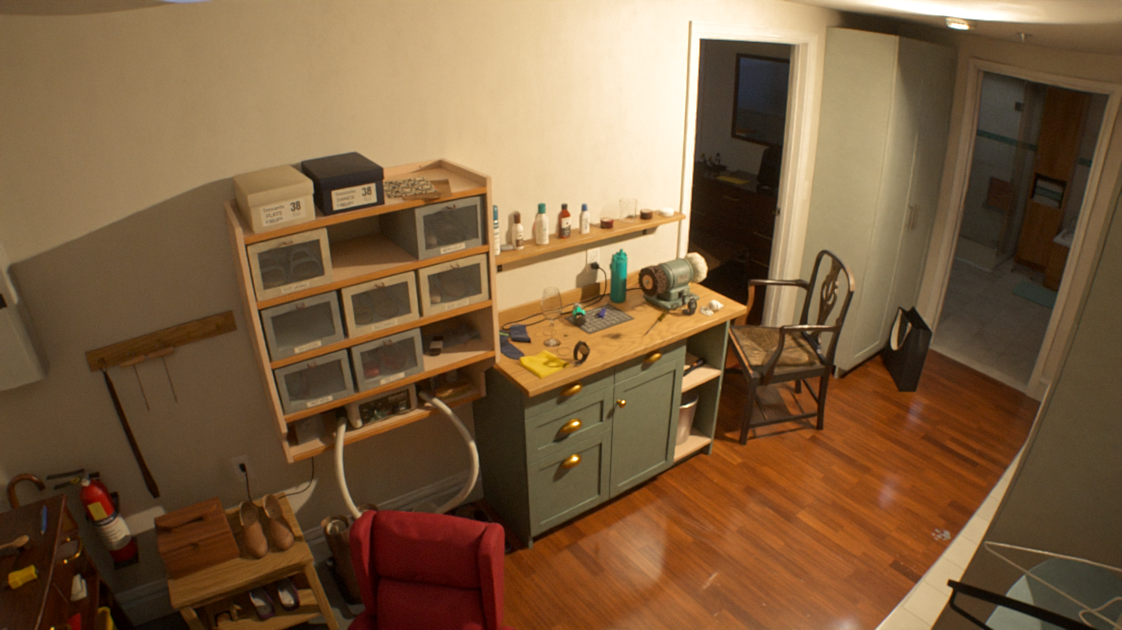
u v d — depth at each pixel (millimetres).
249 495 2059
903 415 3460
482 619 1776
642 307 2772
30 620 1143
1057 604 1201
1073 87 2877
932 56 3202
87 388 1651
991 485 2820
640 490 2963
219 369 1950
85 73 1369
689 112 2823
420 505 2425
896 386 3738
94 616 1493
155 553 1965
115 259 1605
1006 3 1238
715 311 2730
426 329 2333
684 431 3078
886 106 3092
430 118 2122
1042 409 1442
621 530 2719
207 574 1791
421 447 2603
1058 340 3325
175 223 1701
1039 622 1163
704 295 2891
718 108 5315
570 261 2737
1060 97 4940
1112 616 1160
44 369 1481
